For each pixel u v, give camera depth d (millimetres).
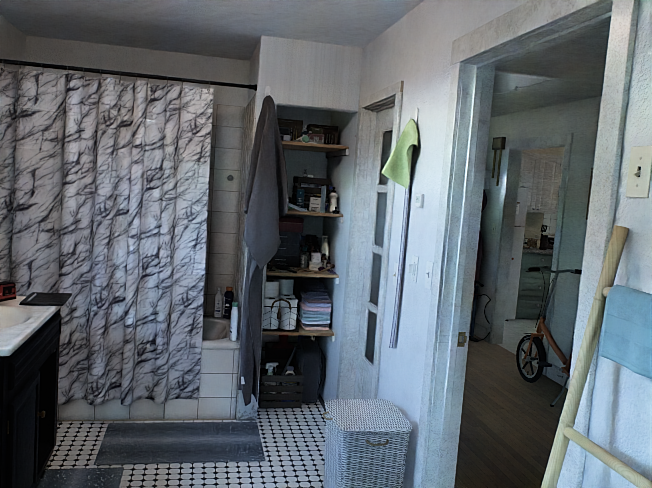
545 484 1393
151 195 3682
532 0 1785
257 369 3732
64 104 3514
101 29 3789
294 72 3698
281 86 3691
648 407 1279
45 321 2678
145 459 3239
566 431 1370
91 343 3563
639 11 1368
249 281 3615
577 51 3464
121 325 3676
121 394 3625
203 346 3791
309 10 3035
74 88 3459
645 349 1208
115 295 3660
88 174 3605
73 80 3452
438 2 2570
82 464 3156
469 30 2251
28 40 4136
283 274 4001
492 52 2072
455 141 2314
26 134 3436
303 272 4084
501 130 6405
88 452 3293
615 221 1410
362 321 3753
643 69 1346
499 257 6301
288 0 2893
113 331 3667
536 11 1760
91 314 3563
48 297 2992
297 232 4272
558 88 4645
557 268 5276
